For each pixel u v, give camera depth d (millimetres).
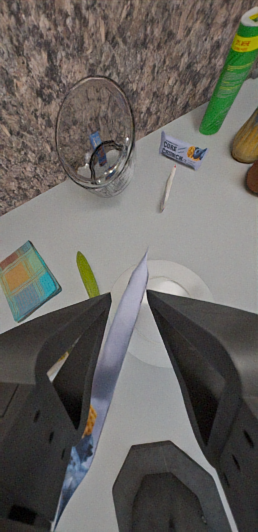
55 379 58
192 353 57
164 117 441
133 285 88
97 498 253
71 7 229
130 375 294
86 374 57
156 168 423
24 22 223
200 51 341
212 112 369
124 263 362
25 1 210
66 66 278
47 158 404
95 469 264
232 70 300
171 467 238
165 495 211
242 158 359
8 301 382
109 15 249
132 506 235
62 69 279
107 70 305
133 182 426
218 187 367
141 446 256
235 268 308
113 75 315
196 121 440
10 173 398
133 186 422
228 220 339
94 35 260
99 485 257
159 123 450
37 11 220
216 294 302
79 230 418
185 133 436
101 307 81
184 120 451
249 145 328
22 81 271
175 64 342
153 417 268
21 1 209
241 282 299
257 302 284
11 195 454
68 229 427
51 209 463
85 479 263
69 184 477
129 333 79
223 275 309
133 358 301
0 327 384
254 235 318
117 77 320
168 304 55
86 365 60
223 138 404
